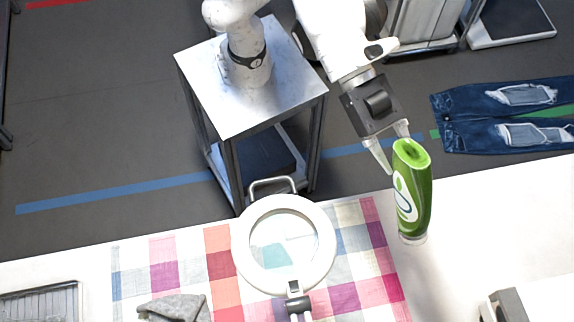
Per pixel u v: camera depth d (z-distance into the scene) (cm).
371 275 122.4
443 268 123.5
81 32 276.8
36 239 219.6
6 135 238.1
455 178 135.4
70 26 278.9
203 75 163.2
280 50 168.5
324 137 245.7
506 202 132.1
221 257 124.2
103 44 272.8
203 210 226.7
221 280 121.4
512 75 264.9
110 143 243.1
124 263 123.3
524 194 133.3
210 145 219.9
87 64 266.2
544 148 242.8
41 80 260.9
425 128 248.7
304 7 82.2
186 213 226.0
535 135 246.8
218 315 117.5
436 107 254.0
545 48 274.0
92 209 226.5
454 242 126.7
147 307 113.6
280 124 249.1
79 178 233.9
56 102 254.3
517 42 273.0
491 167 238.5
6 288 120.3
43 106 253.1
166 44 273.2
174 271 122.5
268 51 157.7
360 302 119.1
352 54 81.1
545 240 127.2
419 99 257.0
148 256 124.2
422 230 90.7
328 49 82.3
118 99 255.5
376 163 239.0
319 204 131.4
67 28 278.1
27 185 232.0
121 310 117.9
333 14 80.9
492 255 125.2
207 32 277.6
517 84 261.1
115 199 229.0
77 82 260.5
